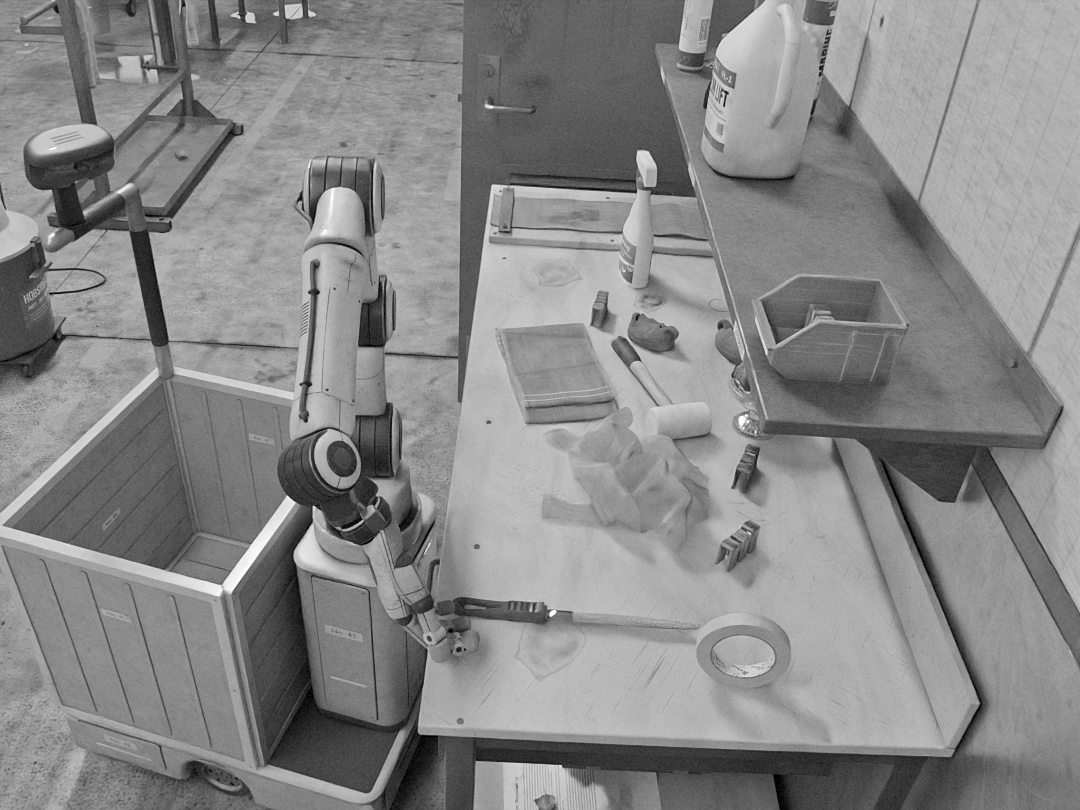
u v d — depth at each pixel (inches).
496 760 50.87
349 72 233.38
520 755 50.57
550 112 103.23
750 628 45.84
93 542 77.32
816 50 66.24
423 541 71.70
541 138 104.94
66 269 148.30
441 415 124.12
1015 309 43.39
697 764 50.83
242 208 169.38
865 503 58.97
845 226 55.11
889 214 56.91
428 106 216.90
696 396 68.78
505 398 67.19
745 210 56.00
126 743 77.34
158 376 81.55
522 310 76.97
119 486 79.35
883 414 40.21
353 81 228.09
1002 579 43.14
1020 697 40.89
